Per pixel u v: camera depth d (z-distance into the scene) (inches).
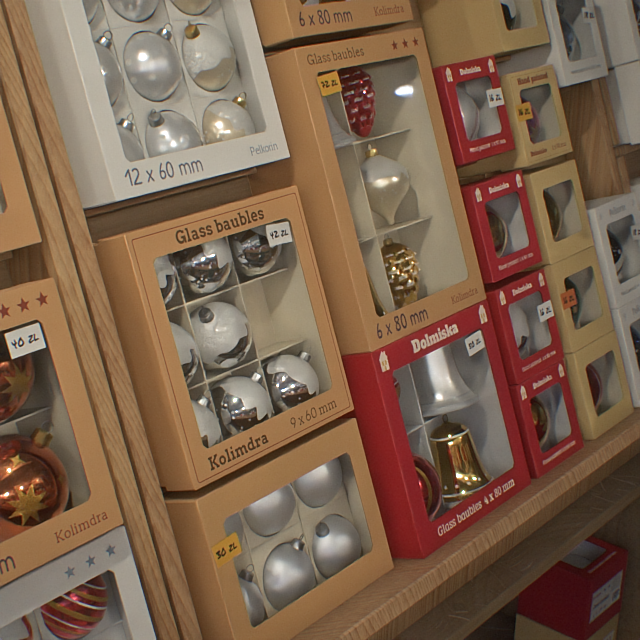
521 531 55.44
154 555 39.43
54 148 38.25
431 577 45.65
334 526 46.03
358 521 47.48
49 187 37.96
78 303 38.29
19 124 37.40
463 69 52.37
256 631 41.51
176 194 44.92
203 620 41.49
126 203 41.72
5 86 37.21
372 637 47.35
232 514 41.27
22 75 37.91
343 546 45.76
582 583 65.31
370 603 44.01
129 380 39.43
